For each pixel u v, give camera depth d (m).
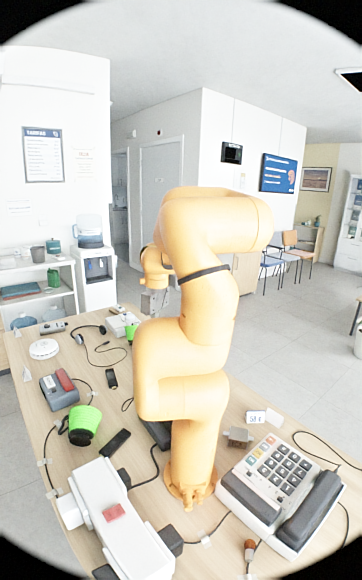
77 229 2.291
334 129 4.122
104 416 0.740
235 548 0.435
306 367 2.325
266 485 0.515
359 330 2.498
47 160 2.141
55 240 2.247
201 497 0.507
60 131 2.119
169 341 0.382
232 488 0.492
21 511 1.108
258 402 0.813
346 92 2.491
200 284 0.336
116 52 2.016
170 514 0.499
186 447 0.482
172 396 0.433
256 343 2.684
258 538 0.452
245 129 3.410
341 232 5.152
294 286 4.365
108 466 0.506
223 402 0.449
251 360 2.410
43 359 0.971
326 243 5.841
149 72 2.455
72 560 0.928
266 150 3.789
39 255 1.933
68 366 0.942
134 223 4.669
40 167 2.126
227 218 0.355
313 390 2.042
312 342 2.727
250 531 0.466
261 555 0.419
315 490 0.476
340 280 4.781
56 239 2.405
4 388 1.915
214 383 0.450
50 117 2.042
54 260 2.042
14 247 2.104
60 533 1.043
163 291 0.818
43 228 2.304
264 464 0.563
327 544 0.420
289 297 3.896
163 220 0.345
